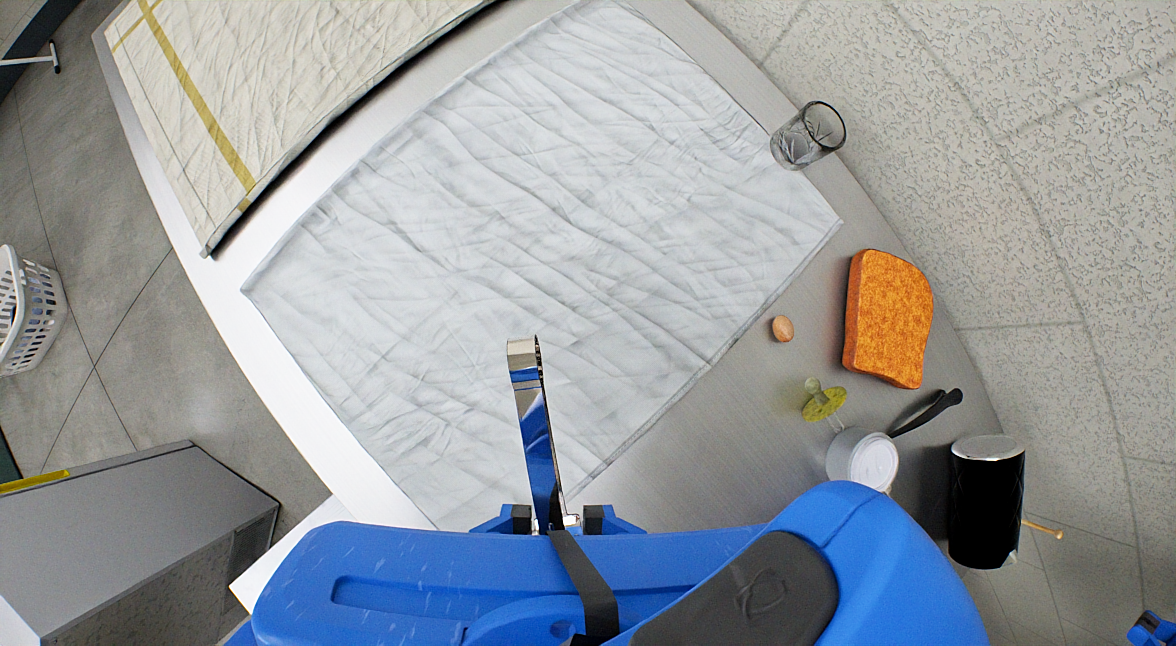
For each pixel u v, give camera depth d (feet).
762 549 0.168
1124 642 1.061
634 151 1.216
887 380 1.228
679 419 1.220
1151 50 0.330
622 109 1.218
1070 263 0.786
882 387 1.285
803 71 1.214
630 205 1.210
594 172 1.206
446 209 1.167
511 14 1.212
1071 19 0.436
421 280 1.155
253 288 1.090
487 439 1.160
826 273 1.275
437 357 1.153
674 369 1.209
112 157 3.531
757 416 1.241
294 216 1.137
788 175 1.262
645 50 1.233
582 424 1.184
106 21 1.037
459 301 1.164
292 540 1.637
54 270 3.368
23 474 3.198
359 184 1.137
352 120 1.159
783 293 1.259
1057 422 1.106
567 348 1.186
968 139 0.875
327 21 1.136
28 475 3.215
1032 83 0.609
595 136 1.209
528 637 0.298
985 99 0.749
